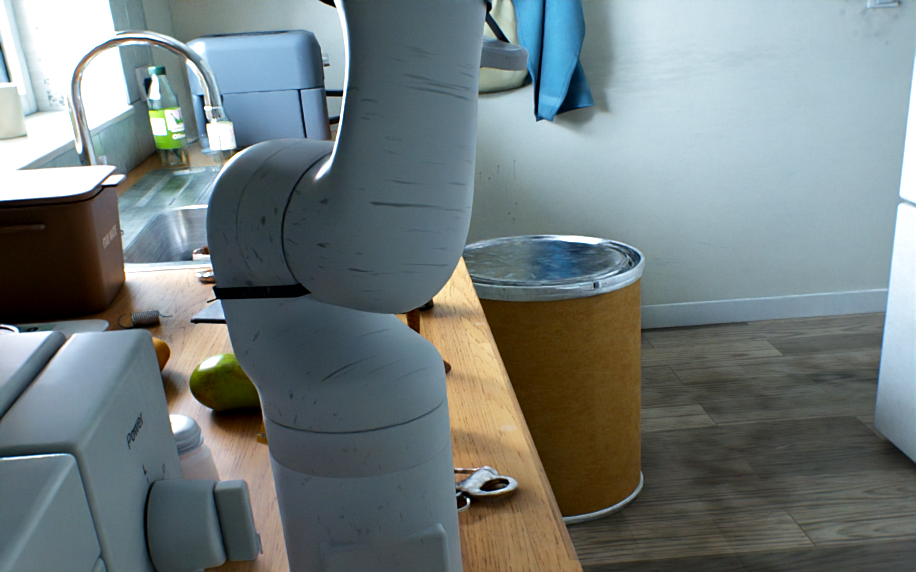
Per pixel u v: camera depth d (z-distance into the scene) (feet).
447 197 1.492
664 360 10.033
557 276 6.591
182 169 7.005
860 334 10.443
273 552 2.177
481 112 9.895
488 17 2.661
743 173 10.347
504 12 9.381
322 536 1.694
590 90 9.881
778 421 8.561
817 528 6.914
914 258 7.181
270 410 1.645
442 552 1.723
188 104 9.665
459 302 3.801
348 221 1.401
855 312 11.047
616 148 10.143
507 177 10.186
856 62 9.955
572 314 6.486
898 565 6.443
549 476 6.982
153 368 1.285
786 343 10.307
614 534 6.974
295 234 1.432
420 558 1.717
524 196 10.282
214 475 2.137
